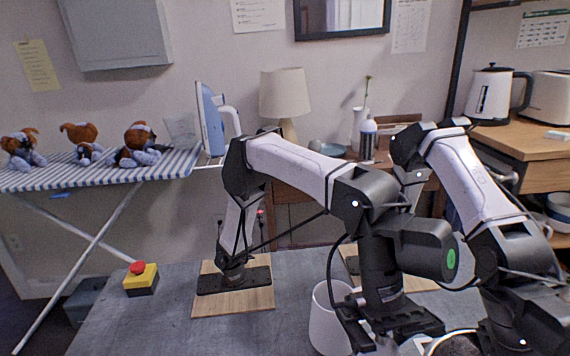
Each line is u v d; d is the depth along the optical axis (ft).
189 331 2.284
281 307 2.419
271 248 4.467
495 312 1.407
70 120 4.541
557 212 4.005
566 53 4.416
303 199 4.133
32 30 4.024
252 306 2.416
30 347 4.921
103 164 3.927
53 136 4.633
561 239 4.003
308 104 4.001
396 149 1.959
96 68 3.963
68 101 4.425
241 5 3.992
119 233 5.417
